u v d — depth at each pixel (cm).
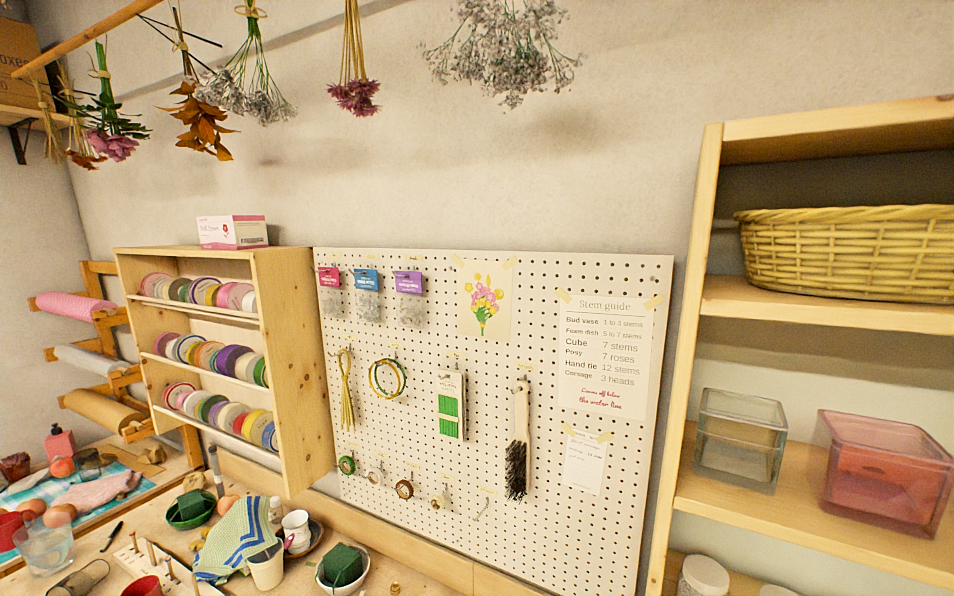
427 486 107.2
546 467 87.6
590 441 81.0
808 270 45.0
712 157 42.6
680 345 48.4
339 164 101.5
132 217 161.2
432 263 90.1
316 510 138.5
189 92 93.4
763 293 48.3
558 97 72.6
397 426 107.5
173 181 140.7
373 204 99.0
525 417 84.5
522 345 83.7
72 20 148.7
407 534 118.0
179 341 135.4
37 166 171.9
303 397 113.2
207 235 109.7
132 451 186.1
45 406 182.0
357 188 100.4
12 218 167.3
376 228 100.3
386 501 117.1
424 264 91.3
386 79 89.2
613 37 66.2
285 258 103.2
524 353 83.9
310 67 99.0
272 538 118.1
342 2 90.3
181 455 182.0
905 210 38.1
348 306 106.3
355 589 112.8
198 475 155.8
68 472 166.4
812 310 41.4
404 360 100.9
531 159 77.6
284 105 77.8
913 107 34.9
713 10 59.3
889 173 53.2
